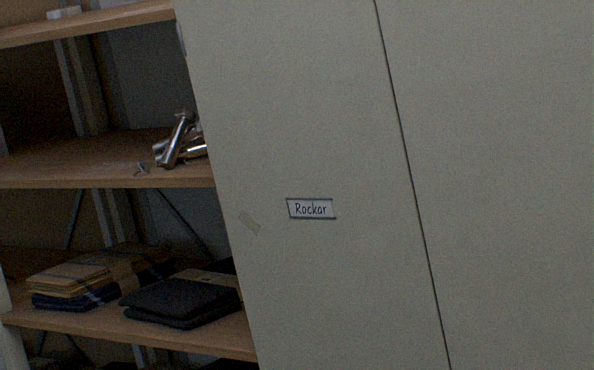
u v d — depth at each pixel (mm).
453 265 1843
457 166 1781
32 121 3511
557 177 1664
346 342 2060
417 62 1776
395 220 1899
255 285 2185
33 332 3871
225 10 2029
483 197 1764
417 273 1899
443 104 1765
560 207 1675
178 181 2340
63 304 2904
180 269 3064
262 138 2057
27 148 3251
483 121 1724
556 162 1658
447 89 1752
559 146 1647
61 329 2814
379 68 1831
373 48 1827
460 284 1844
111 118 3235
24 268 3452
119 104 3189
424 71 1772
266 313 2186
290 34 1940
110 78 3184
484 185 1756
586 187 1635
